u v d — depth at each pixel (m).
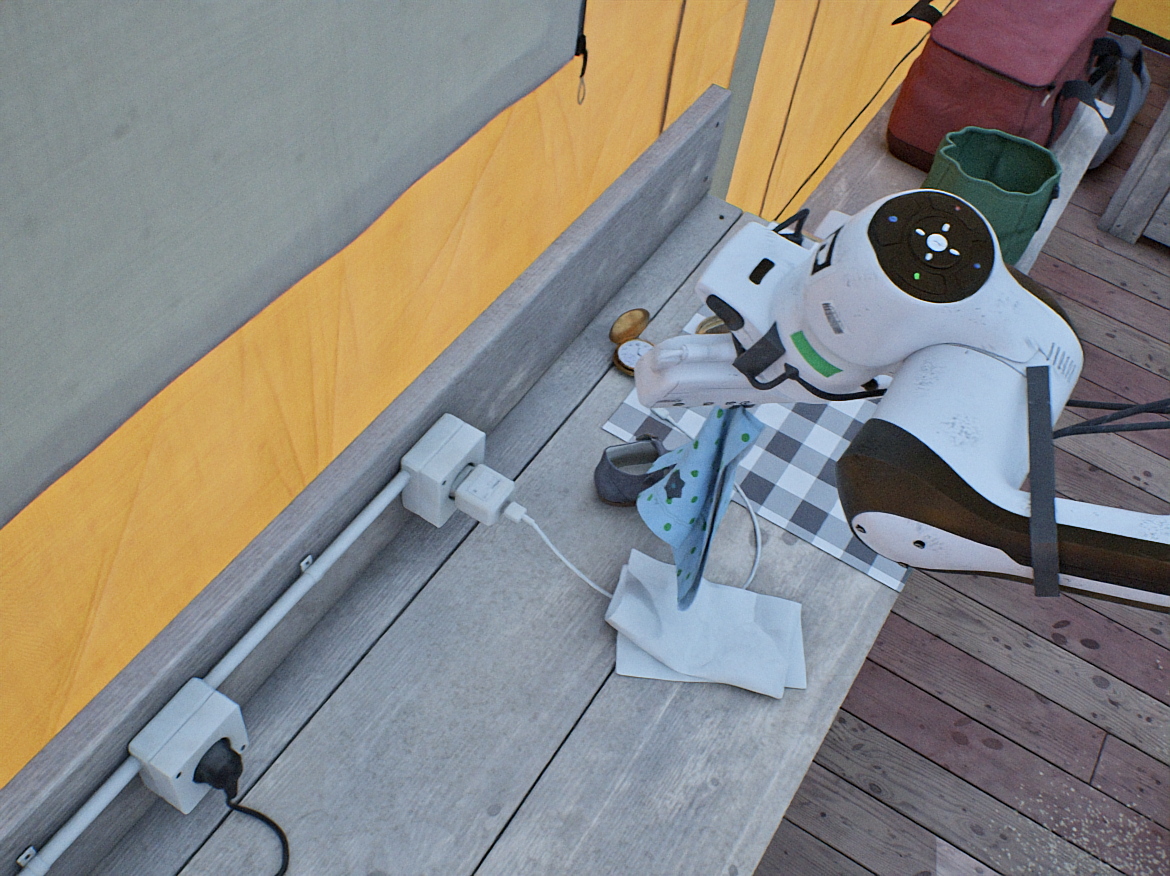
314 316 1.005
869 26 2.321
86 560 0.886
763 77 1.844
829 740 2.005
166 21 0.687
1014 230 1.982
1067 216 2.974
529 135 1.204
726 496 1.043
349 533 1.002
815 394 0.760
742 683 1.062
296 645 1.043
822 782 1.955
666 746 1.030
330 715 1.013
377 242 1.039
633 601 1.061
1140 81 3.080
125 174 0.717
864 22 2.265
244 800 0.959
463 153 1.099
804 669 1.091
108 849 0.913
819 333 0.702
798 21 1.865
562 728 1.030
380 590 1.095
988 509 0.635
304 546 0.961
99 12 0.641
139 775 0.899
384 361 1.161
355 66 0.871
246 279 0.878
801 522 1.196
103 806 0.842
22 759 0.937
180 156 0.752
